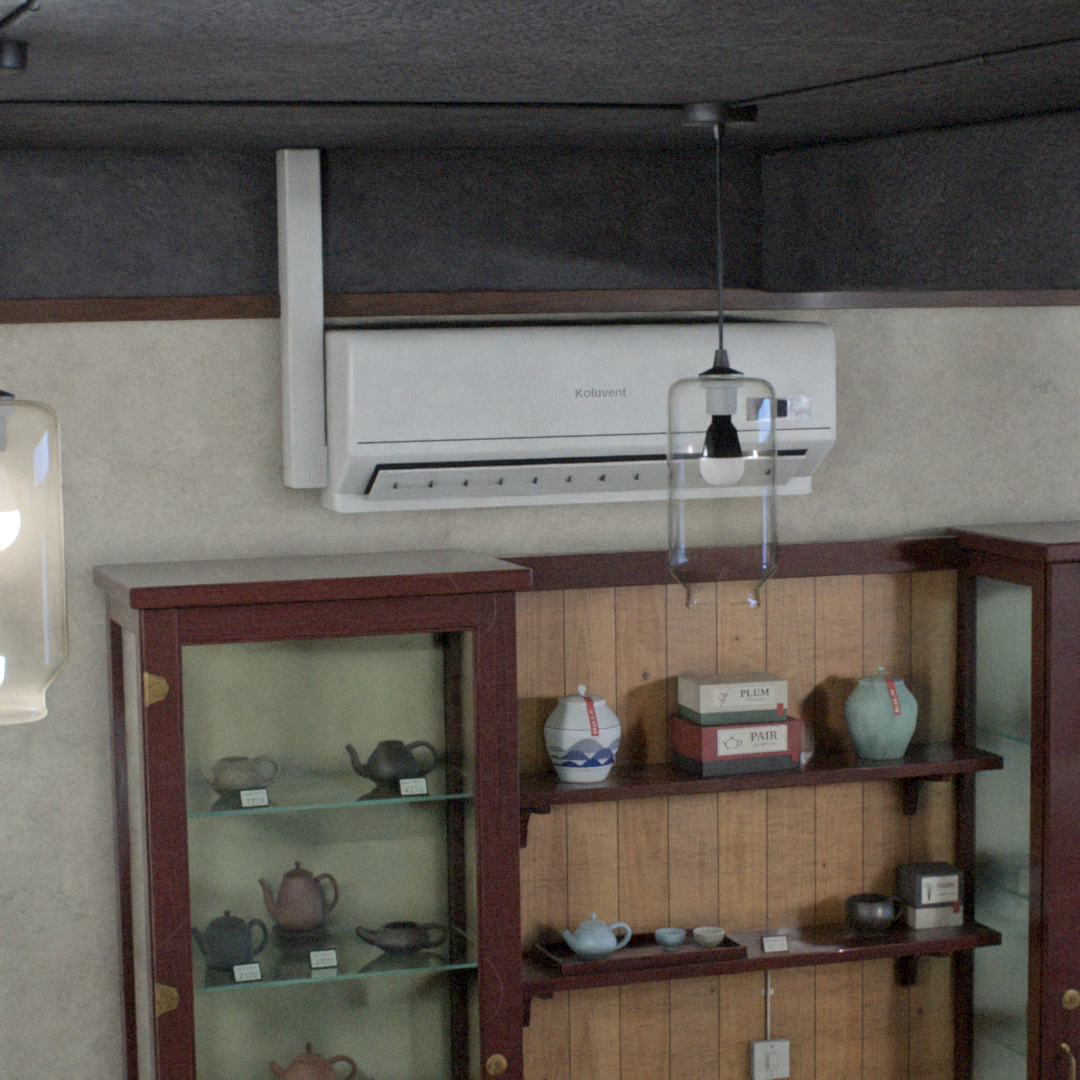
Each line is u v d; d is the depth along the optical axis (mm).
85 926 4396
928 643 4805
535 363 4329
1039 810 4556
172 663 4022
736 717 4547
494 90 3198
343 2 2214
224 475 4397
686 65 2882
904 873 4777
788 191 4527
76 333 4297
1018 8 2322
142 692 4033
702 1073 4746
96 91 3096
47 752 4348
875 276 4216
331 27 2418
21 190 4242
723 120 3447
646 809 4662
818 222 4415
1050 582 4490
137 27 2380
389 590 4096
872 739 4636
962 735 4823
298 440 4360
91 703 4363
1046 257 3686
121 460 4340
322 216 4403
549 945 4605
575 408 4358
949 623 4815
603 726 4455
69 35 2437
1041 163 3685
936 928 4742
